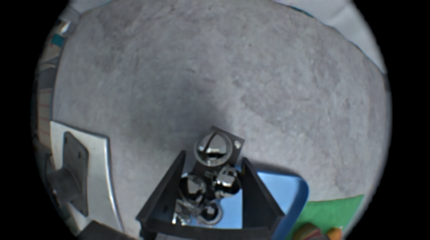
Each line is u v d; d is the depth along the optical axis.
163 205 0.054
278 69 0.153
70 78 0.149
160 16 0.150
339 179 0.159
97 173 0.141
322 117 0.156
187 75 0.152
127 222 0.155
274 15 0.152
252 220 0.062
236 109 0.154
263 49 0.153
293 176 0.127
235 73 0.153
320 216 0.156
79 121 0.151
